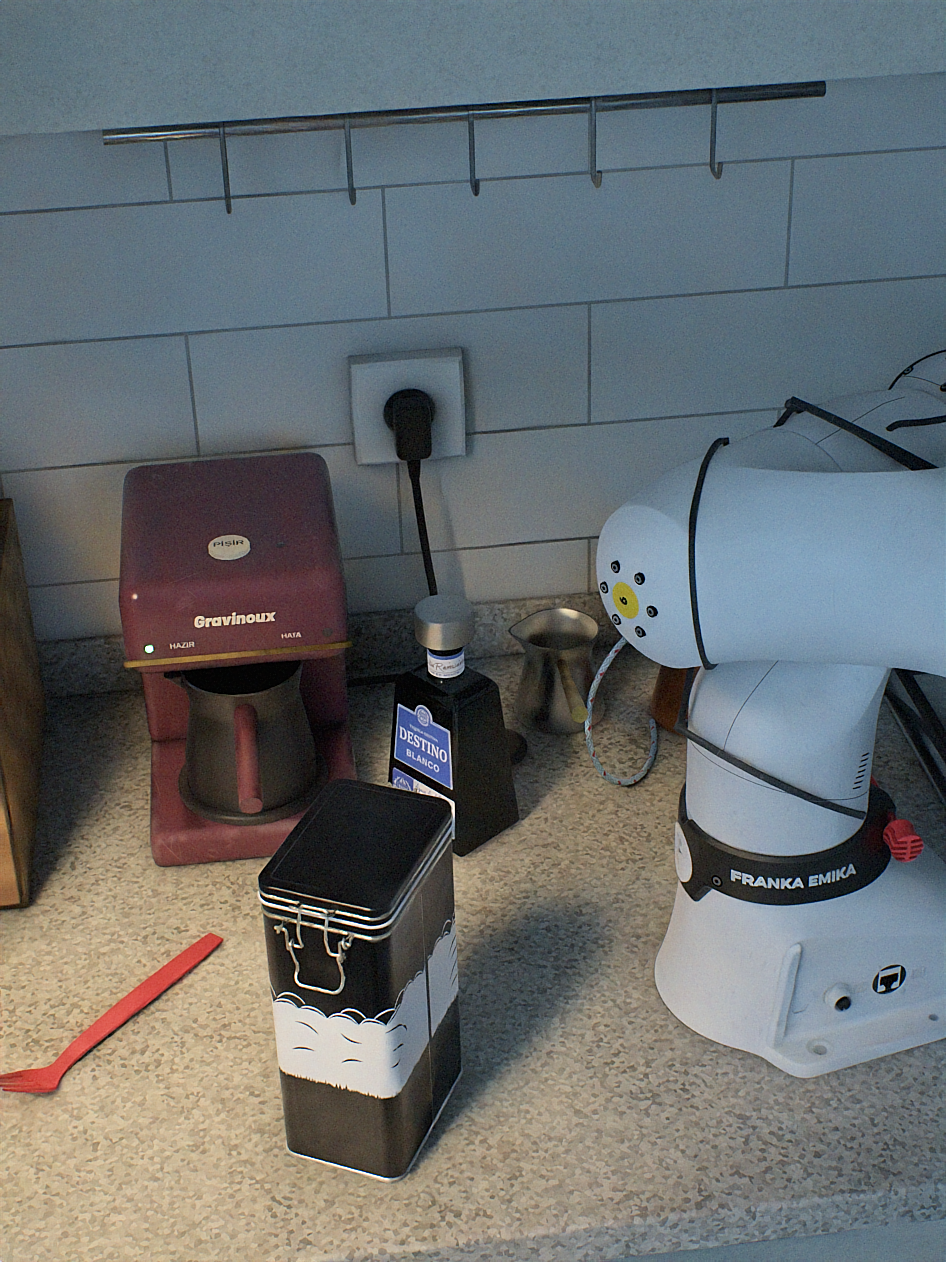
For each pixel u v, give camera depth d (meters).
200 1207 1.160
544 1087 1.234
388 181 1.448
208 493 1.431
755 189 1.486
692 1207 1.149
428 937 1.143
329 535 1.377
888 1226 1.214
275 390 1.519
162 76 1.070
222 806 1.427
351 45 1.074
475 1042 1.270
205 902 1.397
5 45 1.051
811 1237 1.211
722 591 1.047
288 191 1.442
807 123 1.465
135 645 1.338
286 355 1.506
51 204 1.426
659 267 1.508
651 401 1.563
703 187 1.480
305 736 1.433
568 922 1.367
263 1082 1.245
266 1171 1.182
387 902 1.072
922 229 1.518
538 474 1.584
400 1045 1.128
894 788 1.487
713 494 1.063
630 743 1.546
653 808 1.474
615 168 1.464
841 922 1.221
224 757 1.408
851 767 1.177
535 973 1.324
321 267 1.474
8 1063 1.266
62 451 1.523
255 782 1.320
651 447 1.584
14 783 1.382
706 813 1.209
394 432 1.509
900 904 1.237
